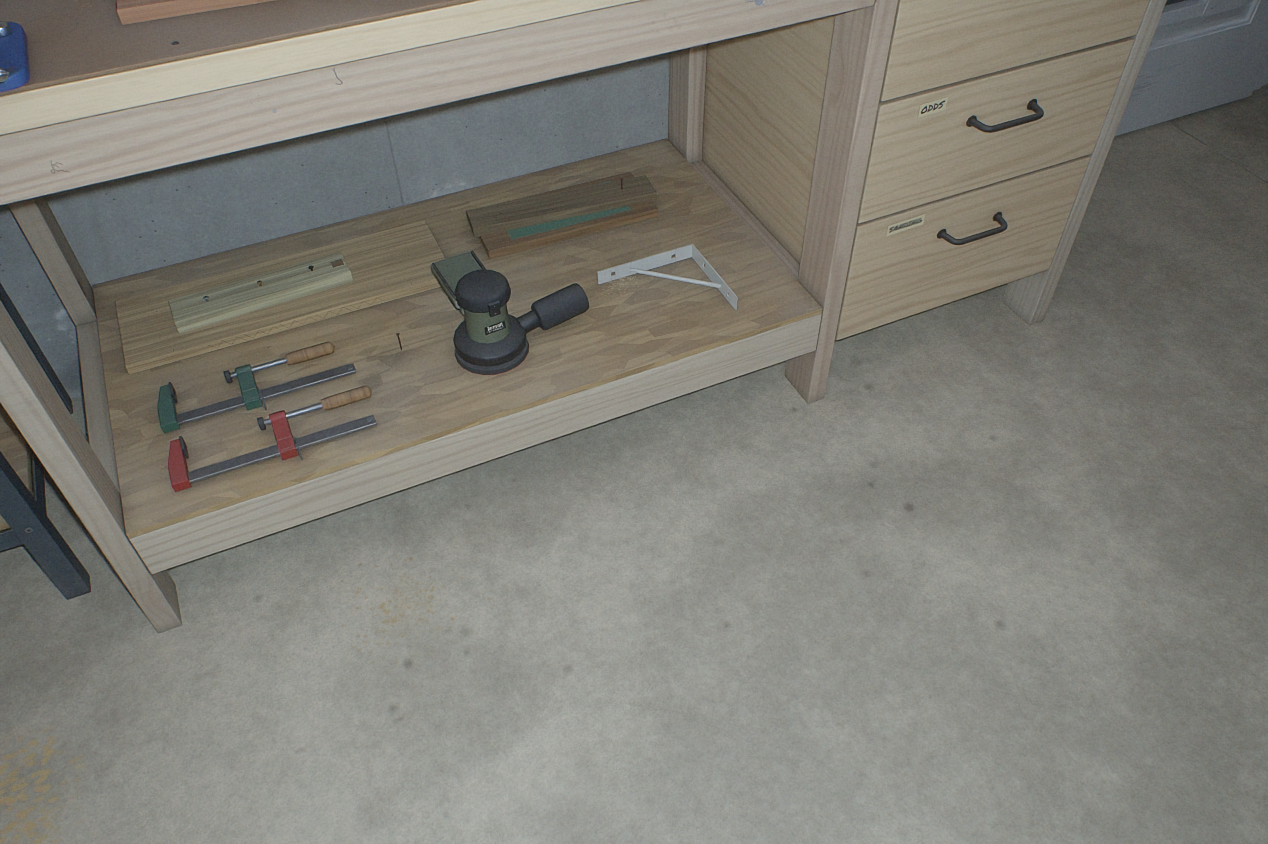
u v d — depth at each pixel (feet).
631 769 4.612
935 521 5.581
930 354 6.524
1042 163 5.597
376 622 5.170
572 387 5.218
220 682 4.942
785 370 6.352
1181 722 4.741
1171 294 6.916
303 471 4.839
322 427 5.040
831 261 5.406
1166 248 7.275
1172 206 7.636
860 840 4.378
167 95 3.262
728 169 6.479
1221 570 5.334
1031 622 5.126
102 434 5.079
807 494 5.725
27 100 3.097
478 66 3.776
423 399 5.169
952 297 6.102
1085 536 5.498
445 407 5.128
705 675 4.939
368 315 5.636
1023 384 6.322
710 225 6.191
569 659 5.009
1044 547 5.450
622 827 4.428
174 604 5.140
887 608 5.194
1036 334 6.647
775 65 5.538
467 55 3.728
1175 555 5.404
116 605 5.259
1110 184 7.850
